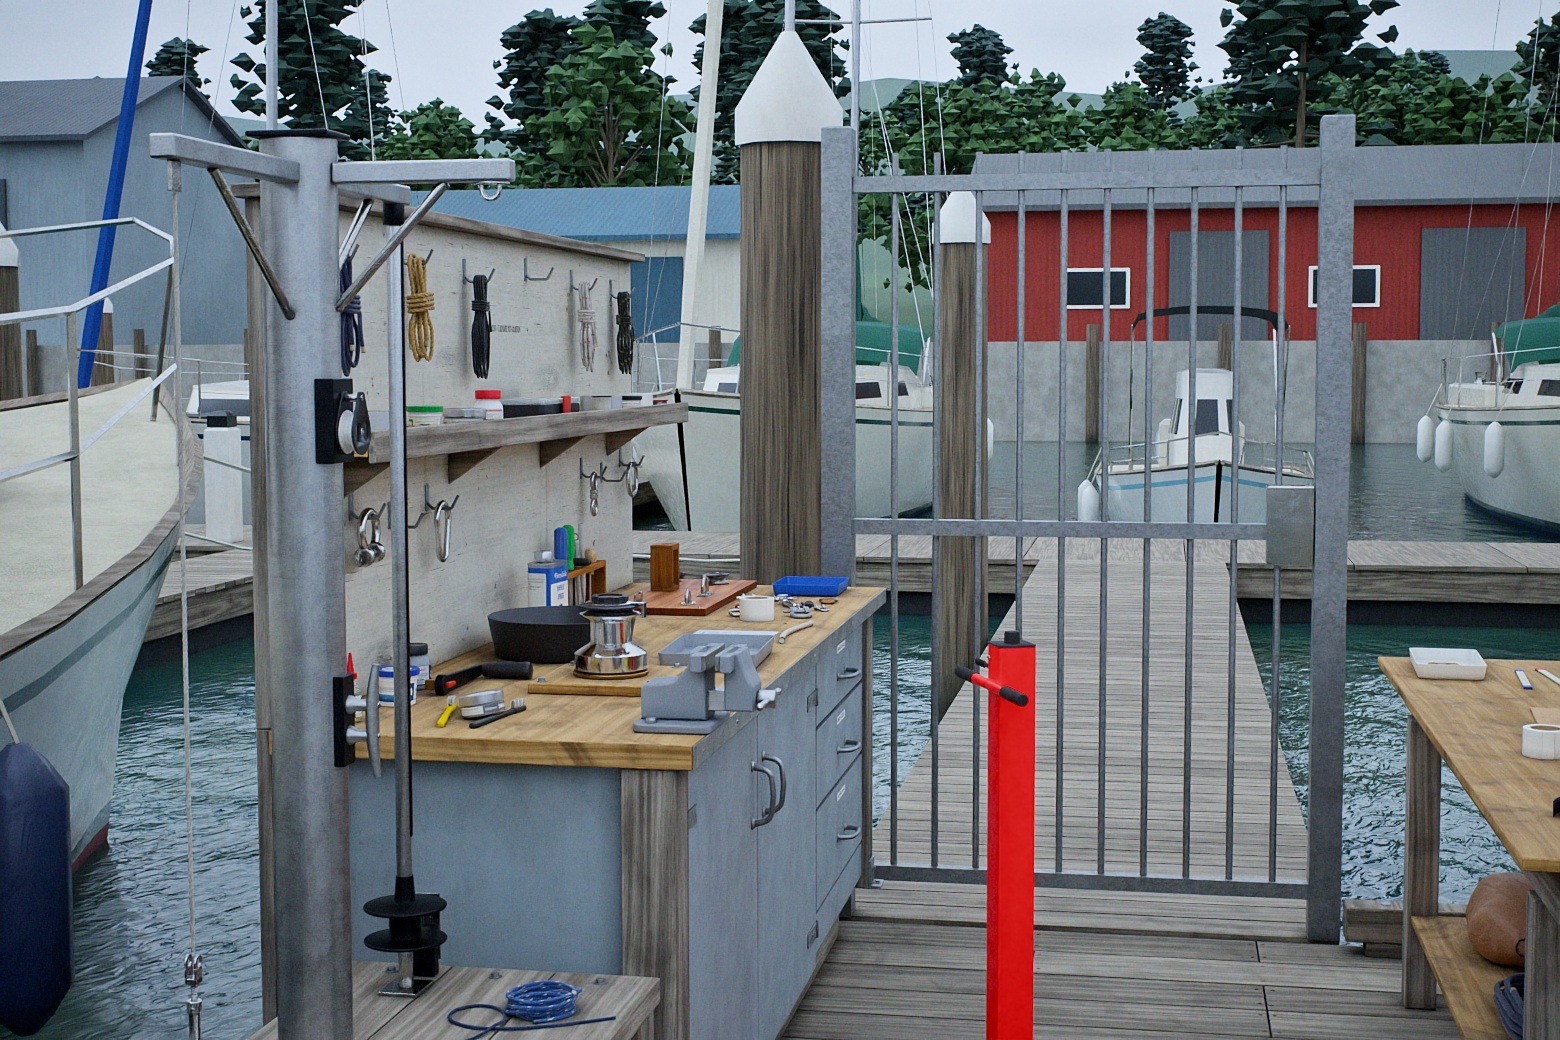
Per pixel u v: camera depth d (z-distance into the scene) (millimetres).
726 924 3598
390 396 2966
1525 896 4233
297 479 2623
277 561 2642
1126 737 8005
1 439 7275
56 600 4909
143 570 5376
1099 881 5321
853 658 5052
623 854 3166
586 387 4946
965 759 7572
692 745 3125
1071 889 5713
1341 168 5057
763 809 3910
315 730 2647
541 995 2974
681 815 3184
